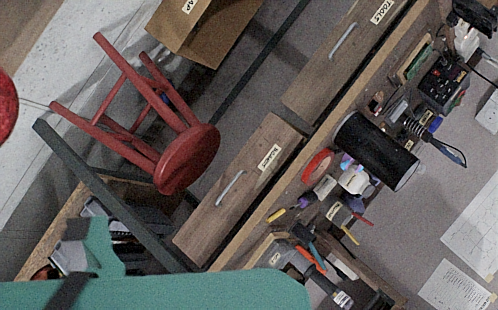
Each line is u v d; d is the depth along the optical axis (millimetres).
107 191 1731
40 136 1846
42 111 1859
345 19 1513
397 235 2108
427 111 1990
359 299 2129
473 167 2039
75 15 1701
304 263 1797
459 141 2067
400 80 1576
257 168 1552
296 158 1474
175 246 2413
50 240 1817
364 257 2141
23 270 1820
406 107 1879
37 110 1838
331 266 2180
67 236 213
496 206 1993
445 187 2067
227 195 1573
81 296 172
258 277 177
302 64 2311
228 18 2165
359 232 2158
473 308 1980
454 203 2049
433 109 2086
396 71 1513
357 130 1460
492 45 2059
